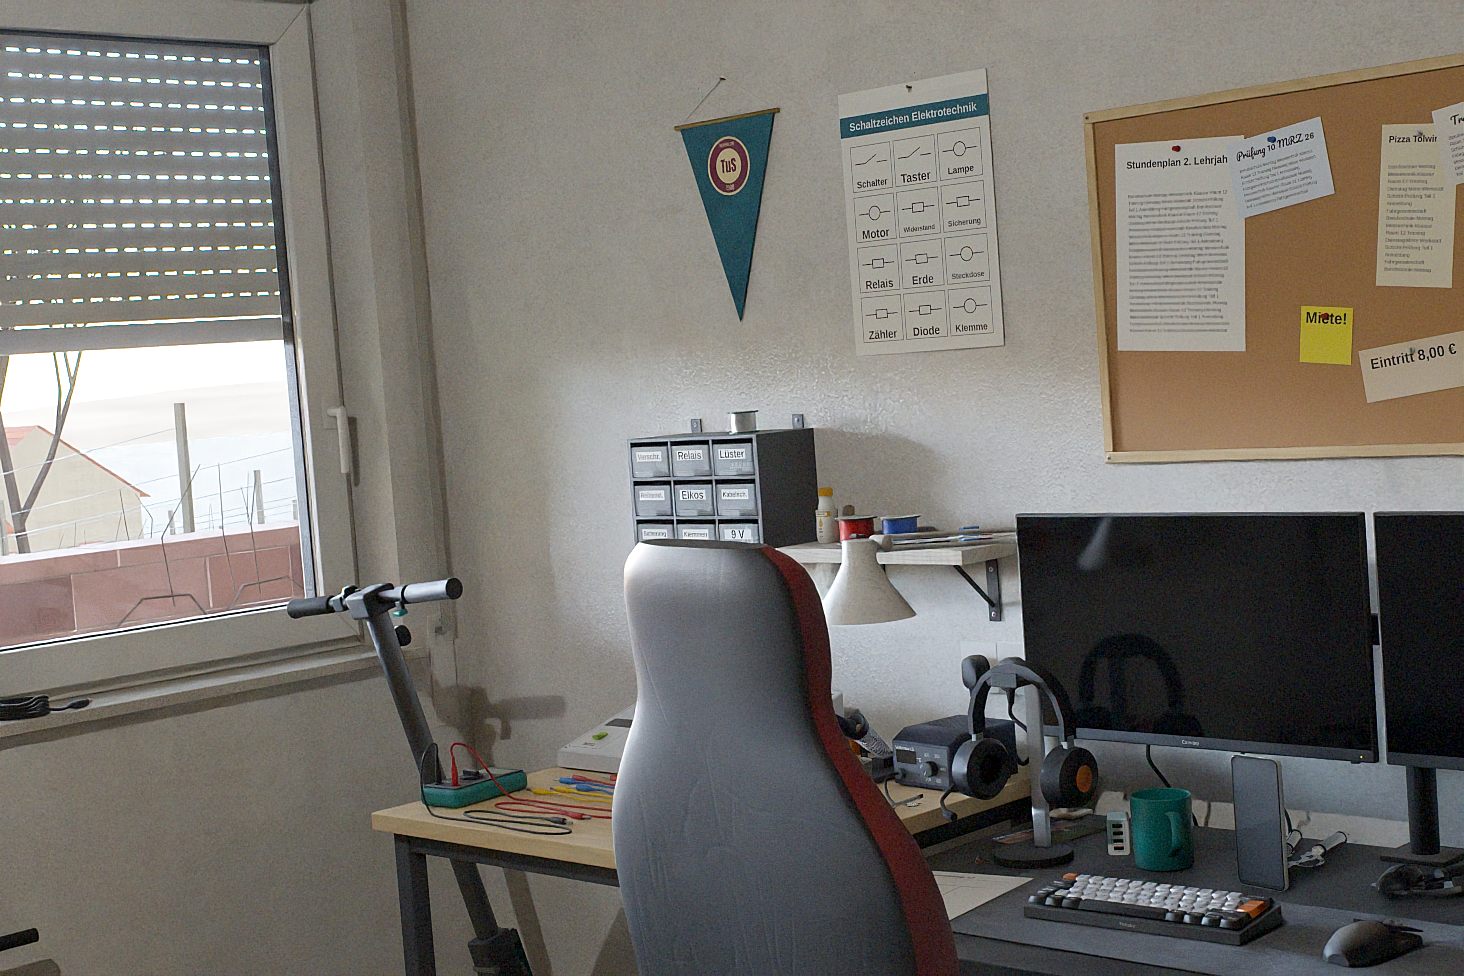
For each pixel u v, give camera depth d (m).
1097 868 2.910
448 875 4.253
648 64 3.784
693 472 3.585
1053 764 2.893
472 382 4.202
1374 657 2.930
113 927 3.729
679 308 3.789
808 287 3.575
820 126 3.524
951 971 1.845
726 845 1.993
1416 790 2.815
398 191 4.185
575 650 4.066
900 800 3.152
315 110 4.205
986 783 3.024
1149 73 3.087
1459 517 2.644
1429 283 2.815
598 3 3.857
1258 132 2.967
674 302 3.796
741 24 3.623
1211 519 2.887
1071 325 3.220
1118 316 3.151
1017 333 3.290
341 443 4.154
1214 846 2.983
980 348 3.341
